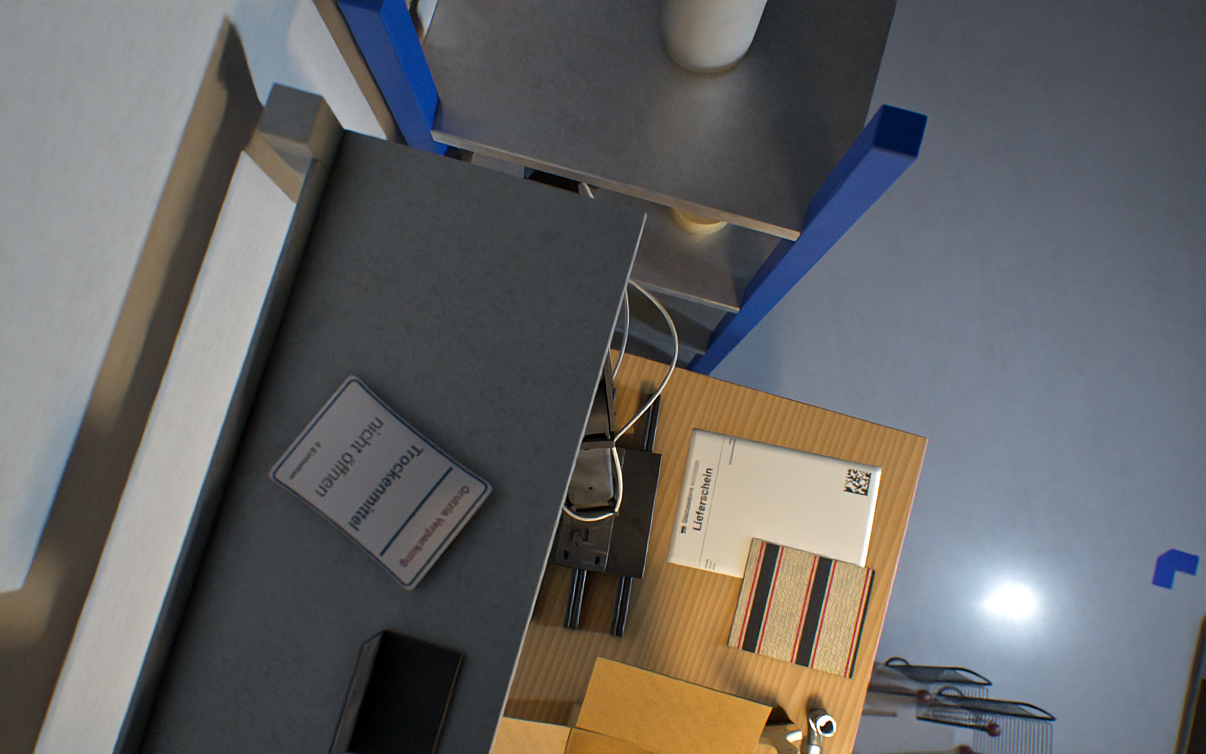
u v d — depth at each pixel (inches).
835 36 40.64
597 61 40.45
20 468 22.60
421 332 28.19
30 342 21.62
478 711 26.86
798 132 40.10
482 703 26.89
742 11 35.48
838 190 33.86
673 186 39.79
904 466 56.09
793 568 55.20
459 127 40.06
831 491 55.88
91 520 26.57
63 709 28.05
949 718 81.81
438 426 27.85
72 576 26.40
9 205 19.66
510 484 27.65
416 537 26.85
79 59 20.54
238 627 27.11
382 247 28.51
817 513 55.72
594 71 40.40
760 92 40.31
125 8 21.62
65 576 26.03
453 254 28.49
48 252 21.35
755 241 55.71
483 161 56.23
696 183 39.81
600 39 40.57
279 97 26.60
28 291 21.04
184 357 29.38
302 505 27.55
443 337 28.18
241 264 31.56
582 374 28.06
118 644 30.46
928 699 73.11
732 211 39.67
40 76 19.49
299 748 26.71
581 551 53.98
